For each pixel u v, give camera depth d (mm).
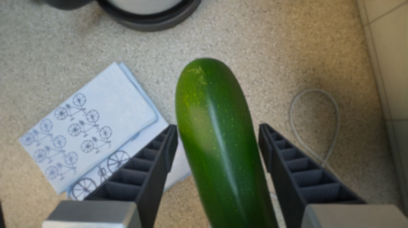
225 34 340
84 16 335
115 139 315
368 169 339
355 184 337
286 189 93
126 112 317
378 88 342
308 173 92
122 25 332
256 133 336
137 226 75
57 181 306
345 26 346
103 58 334
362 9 340
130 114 317
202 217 330
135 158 108
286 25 343
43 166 307
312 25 344
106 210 71
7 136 326
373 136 341
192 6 319
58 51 333
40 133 313
